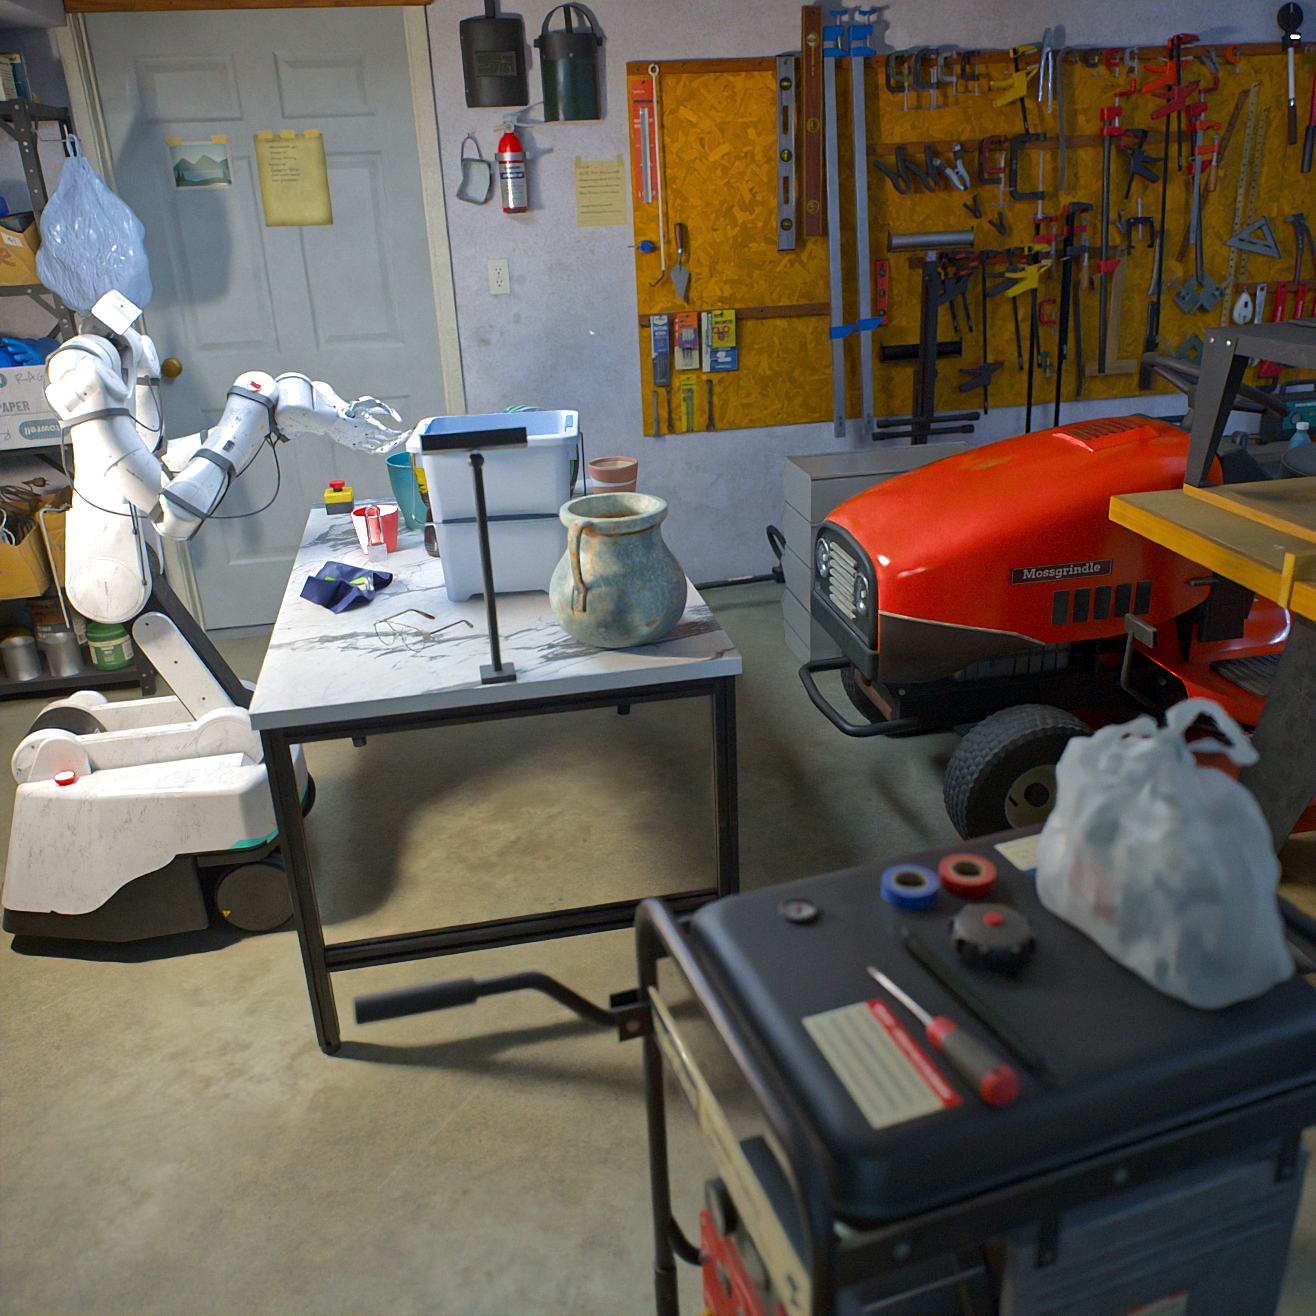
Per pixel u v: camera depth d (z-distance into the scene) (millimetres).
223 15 3683
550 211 3977
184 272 3930
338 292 4037
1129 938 1189
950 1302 1311
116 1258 1828
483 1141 2019
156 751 2557
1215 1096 1107
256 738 2594
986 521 2566
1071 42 4093
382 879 2785
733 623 4237
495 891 2719
